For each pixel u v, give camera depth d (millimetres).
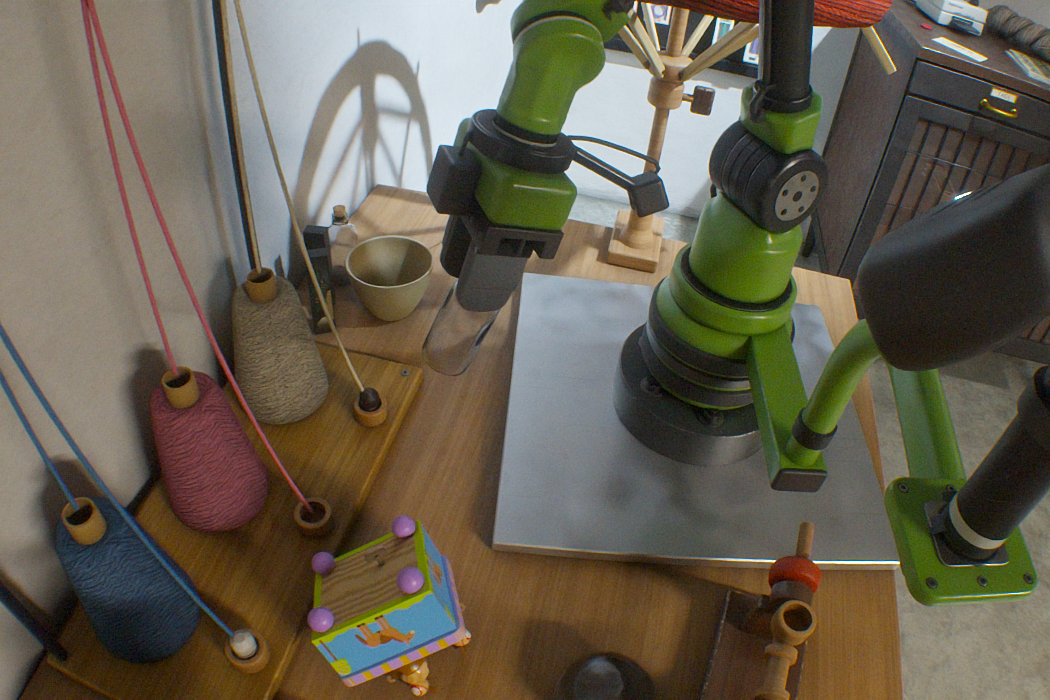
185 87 557
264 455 644
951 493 261
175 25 518
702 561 603
